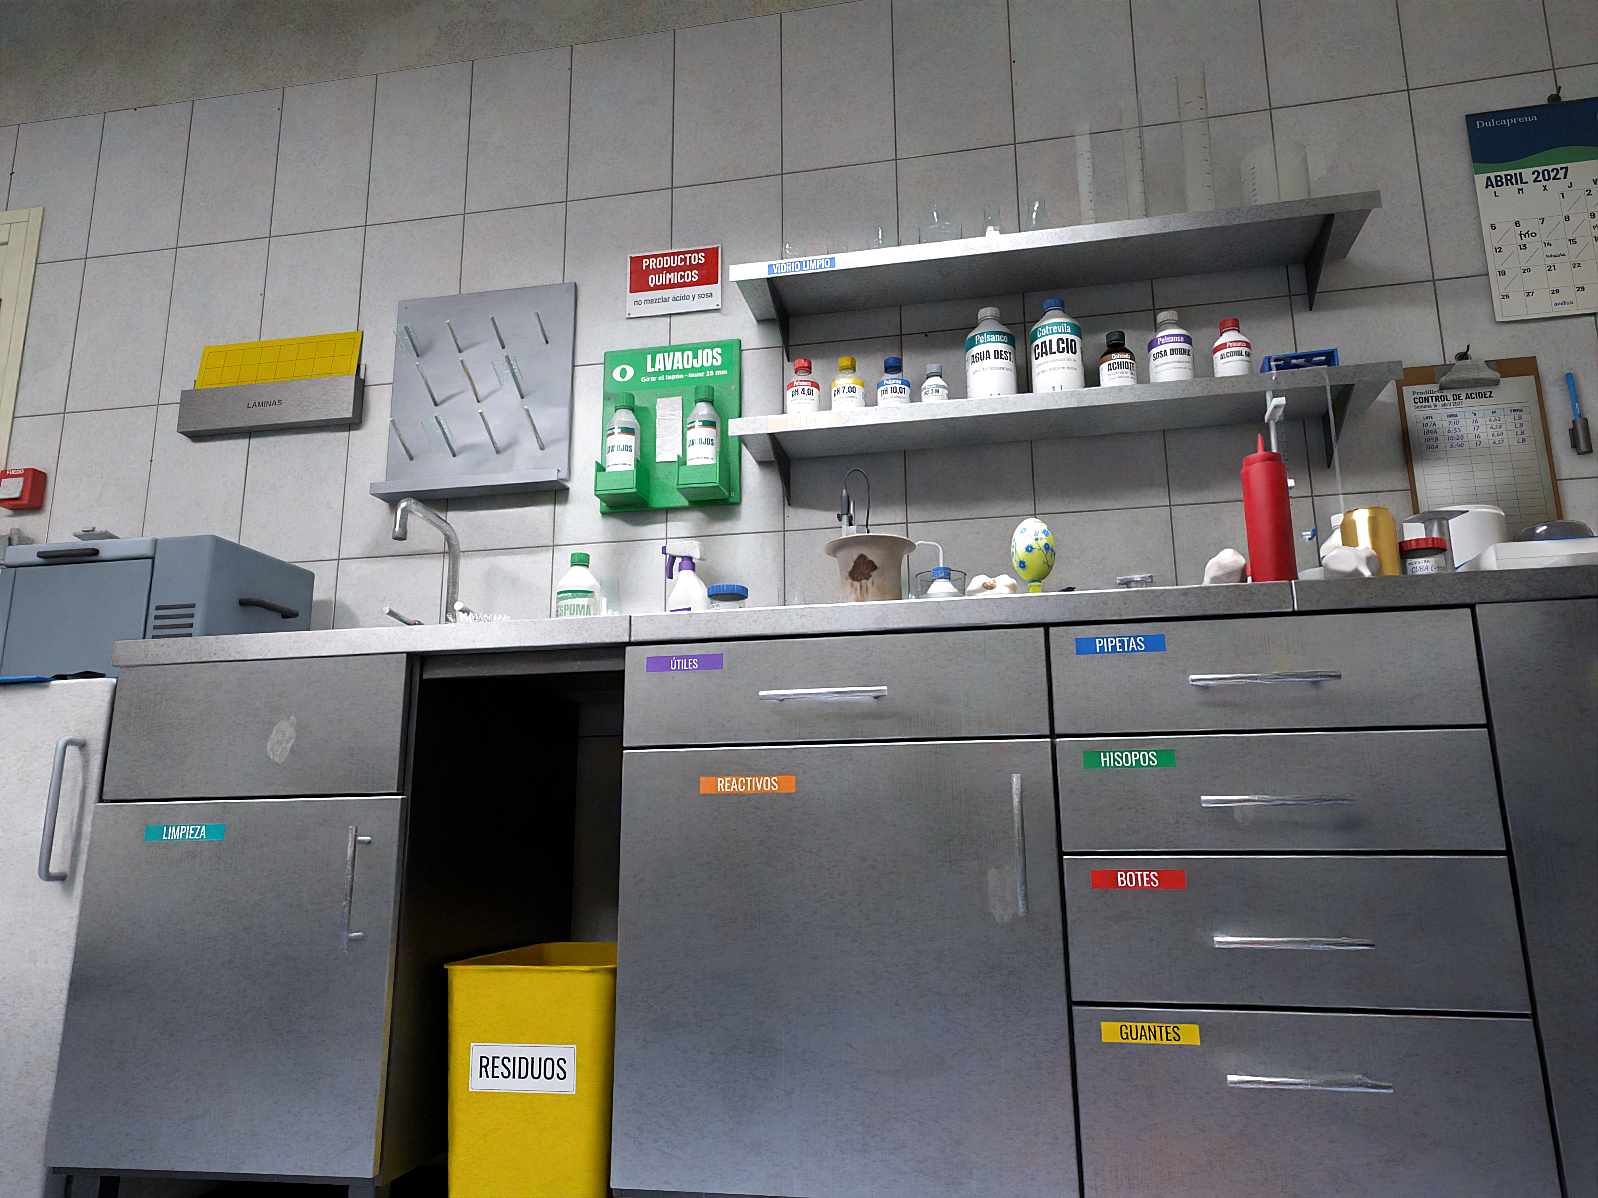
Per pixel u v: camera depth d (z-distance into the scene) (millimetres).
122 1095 1534
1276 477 1417
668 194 2395
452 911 1663
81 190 2720
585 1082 1498
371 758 1571
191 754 1629
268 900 1553
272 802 1584
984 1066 1325
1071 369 1974
